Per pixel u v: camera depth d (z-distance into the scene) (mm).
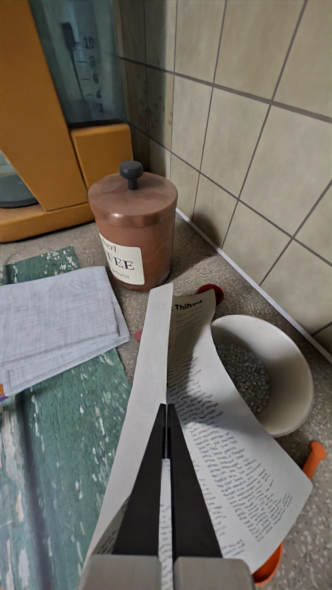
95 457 184
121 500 123
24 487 171
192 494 69
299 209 211
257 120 213
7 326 249
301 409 150
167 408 141
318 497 175
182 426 162
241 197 272
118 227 206
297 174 200
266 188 235
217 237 352
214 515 147
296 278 247
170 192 219
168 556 150
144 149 460
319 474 184
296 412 152
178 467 82
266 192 237
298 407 155
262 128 212
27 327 249
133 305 287
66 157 297
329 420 210
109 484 151
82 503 166
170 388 171
